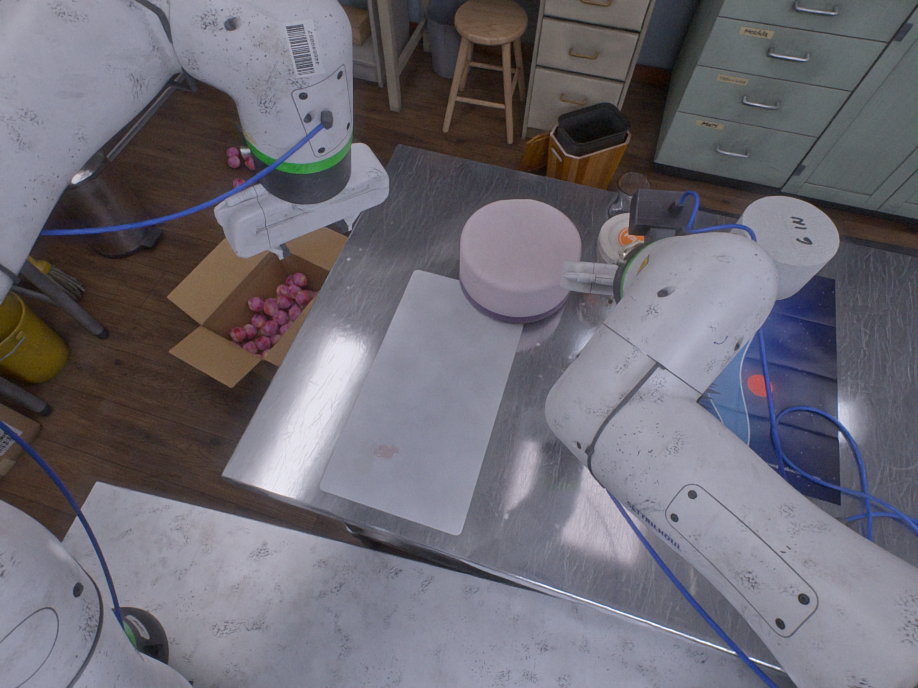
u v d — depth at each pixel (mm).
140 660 418
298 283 1939
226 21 398
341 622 781
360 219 1044
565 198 1068
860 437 827
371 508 778
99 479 1708
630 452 410
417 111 2550
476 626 777
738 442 397
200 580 809
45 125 374
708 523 363
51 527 1639
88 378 1879
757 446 819
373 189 650
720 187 2304
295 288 1946
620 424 423
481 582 805
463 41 2155
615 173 2348
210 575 812
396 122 2514
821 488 789
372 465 805
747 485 363
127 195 2011
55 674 293
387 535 773
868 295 952
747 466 375
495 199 1068
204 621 783
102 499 868
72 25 376
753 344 905
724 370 882
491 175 1100
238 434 1778
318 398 862
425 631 775
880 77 1709
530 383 873
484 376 876
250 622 782
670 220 608
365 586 803
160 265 2116
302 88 422
